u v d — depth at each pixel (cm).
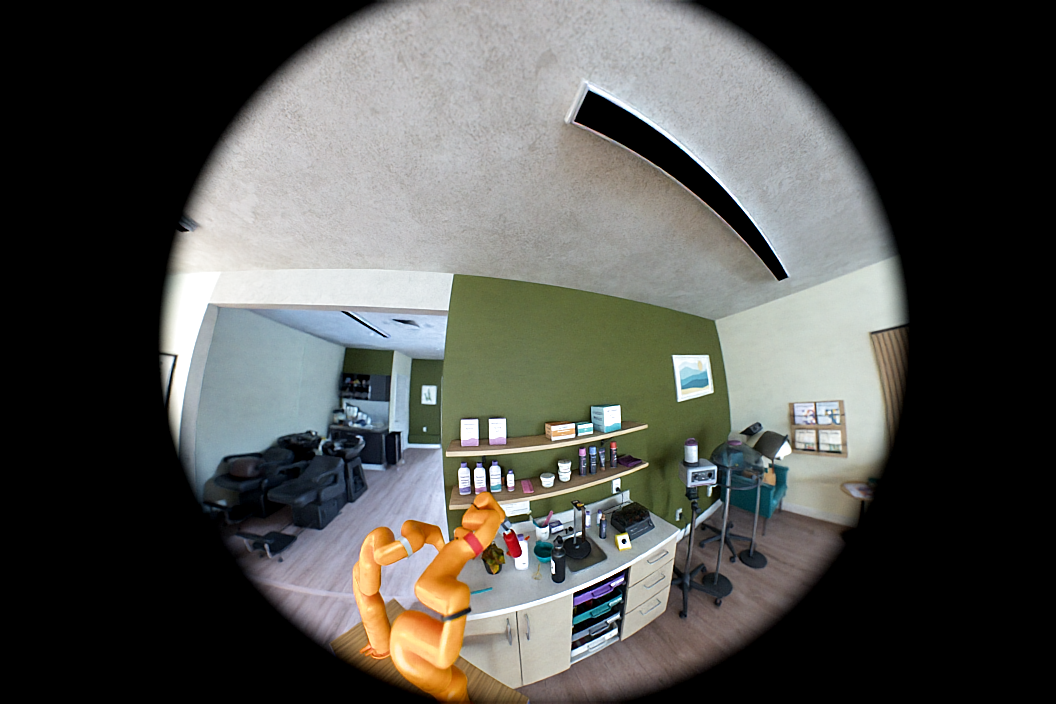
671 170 51.2
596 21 16.6
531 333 136.9
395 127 37.6
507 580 60.6
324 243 77.2
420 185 61.3
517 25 18.2
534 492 92.4
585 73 28.7
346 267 102.8
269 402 159.1
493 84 31.5
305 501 104.2
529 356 132.3
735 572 71.4
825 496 72.2
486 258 115.8
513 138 48.2
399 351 423.3
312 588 53.0
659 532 82.0
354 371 362.6
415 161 50.9
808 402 112.5
